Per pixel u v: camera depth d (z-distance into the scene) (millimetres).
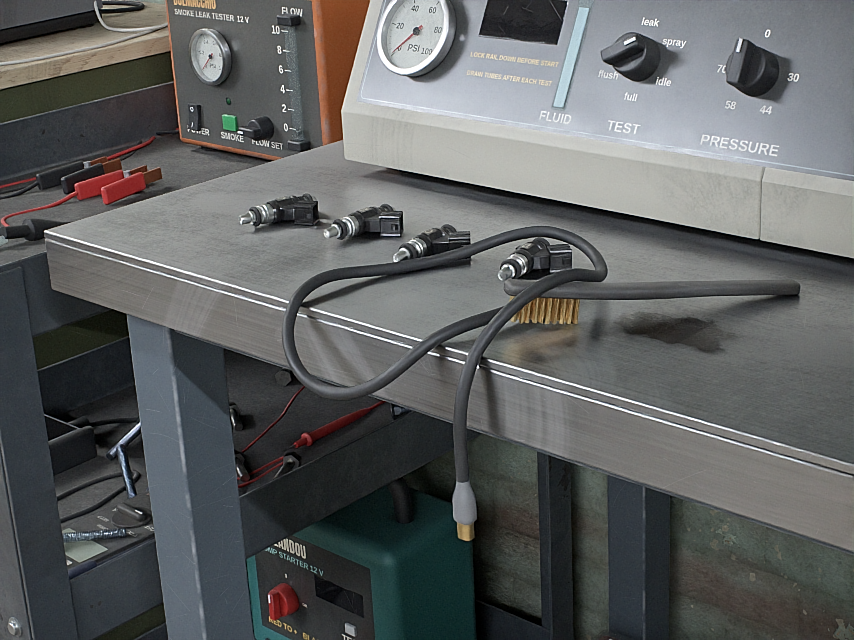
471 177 1116
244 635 1230
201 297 998
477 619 1957
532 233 983
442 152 1128
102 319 1850
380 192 1152
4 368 1177
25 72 1697
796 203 939
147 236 1079
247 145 1623
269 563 1859
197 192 1178
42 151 1658
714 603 1755
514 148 1079
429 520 1775
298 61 1530
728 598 1738
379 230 1049
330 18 1505
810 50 943
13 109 1700
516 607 1986
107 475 1581
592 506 1841
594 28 1048
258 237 1063
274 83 1564
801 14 951
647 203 1015
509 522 1944
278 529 1445
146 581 1336
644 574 1676
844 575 1620
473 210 1097
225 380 1158
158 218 1118
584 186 1047
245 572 1216
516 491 1921
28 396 1199
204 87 1642
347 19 1522
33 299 1189
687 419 755
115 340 1872
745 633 1736
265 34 1552
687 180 988
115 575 1308
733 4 982
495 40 1101
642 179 1012
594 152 1033
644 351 836
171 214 1126
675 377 800
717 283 891
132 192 1531
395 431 1541
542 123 1063
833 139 924
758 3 971
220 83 1622
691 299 907
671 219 1006
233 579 1208
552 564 1792
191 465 1150
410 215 1093
